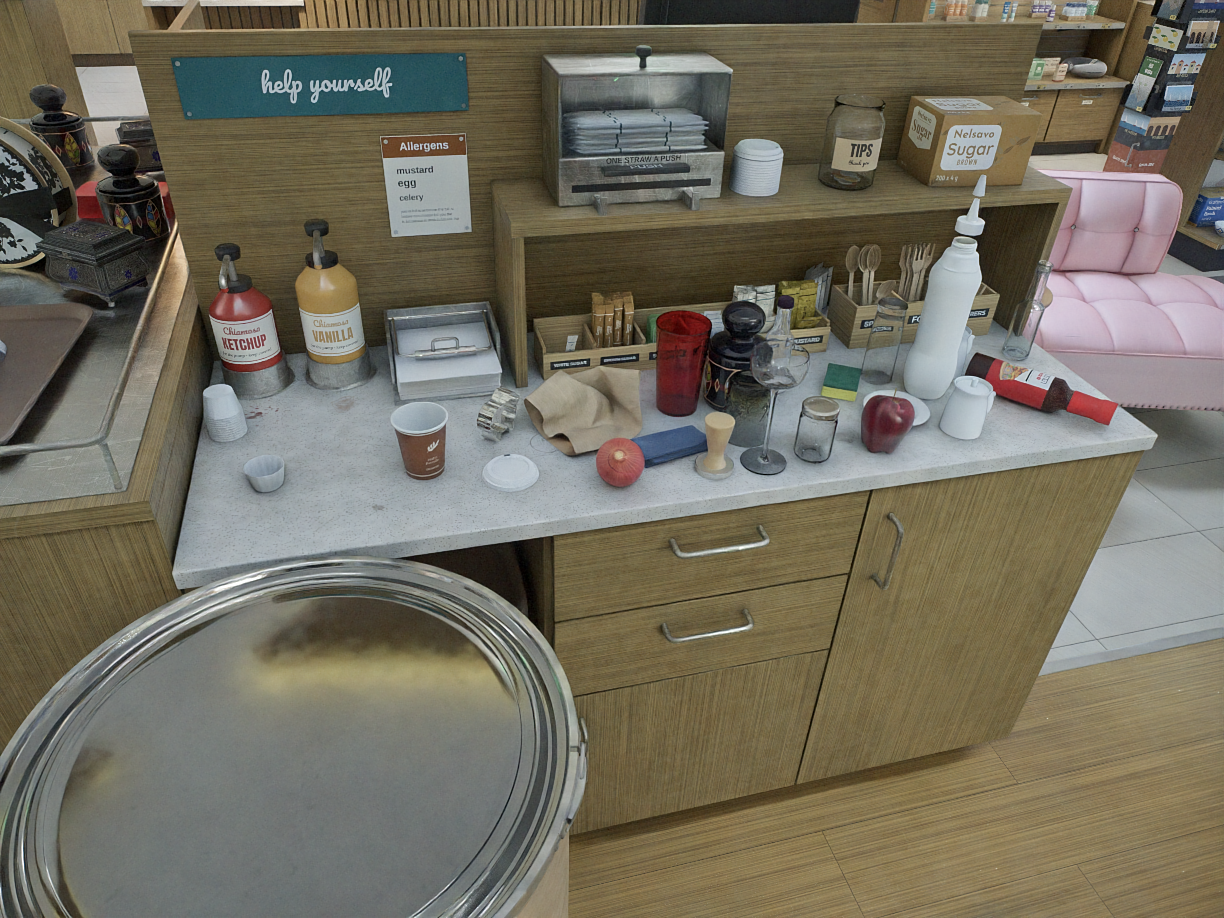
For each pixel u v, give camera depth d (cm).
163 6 553.0
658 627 141.3
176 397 126.2
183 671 97.5
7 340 135.5
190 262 143.1
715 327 160.2
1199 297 295.7
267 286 148.6
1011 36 157.2
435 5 557.4
